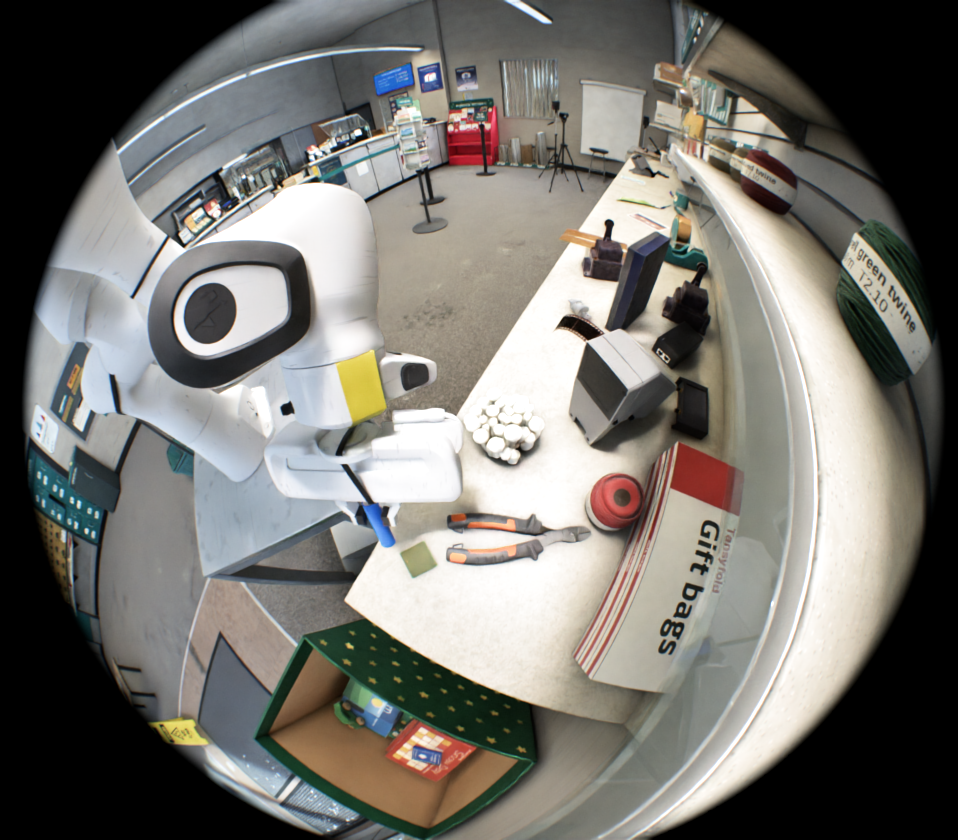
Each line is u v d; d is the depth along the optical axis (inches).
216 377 4.42
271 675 28.77
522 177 141.51
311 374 6.70
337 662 14.75
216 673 24.39
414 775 13.29
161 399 8.95
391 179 145.58
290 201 4.62
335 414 7.34
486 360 63.56
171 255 4.31
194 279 3.17
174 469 41.88
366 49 58.23
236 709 19.50
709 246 25.83
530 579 12.80
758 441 2.31
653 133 100.39
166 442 61.01
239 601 37.15
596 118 109.13
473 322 70.24
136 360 6.33
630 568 10.69
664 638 7.59
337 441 9.13
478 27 60.60
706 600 8.02
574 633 11.02
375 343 7.77
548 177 140.97
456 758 15.44
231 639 31.54
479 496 15.29
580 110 109.77
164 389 9.18
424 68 101.03
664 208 36.21
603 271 23.40
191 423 11.11
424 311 74.26
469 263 85.25
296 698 14.73
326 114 138.34
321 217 5.19
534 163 157.13
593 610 11.54
